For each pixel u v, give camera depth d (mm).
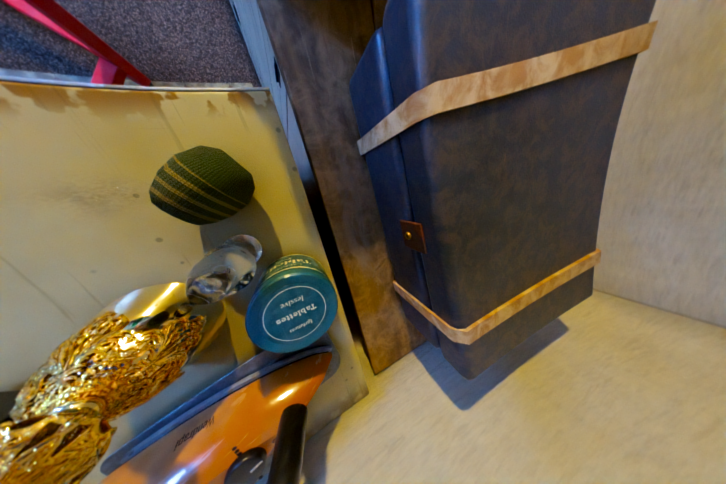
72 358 155
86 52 738
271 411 227
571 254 286
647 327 398
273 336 199
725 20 316
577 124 229
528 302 264
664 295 415
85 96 178
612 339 384
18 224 180
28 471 118
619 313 428
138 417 237
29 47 708
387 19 163
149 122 192
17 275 186
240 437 214
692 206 362
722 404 305
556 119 215
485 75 165
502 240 225
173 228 211
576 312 442
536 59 181
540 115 205
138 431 240
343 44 257
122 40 757
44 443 121
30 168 177
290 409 225
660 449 274
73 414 127
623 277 445
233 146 216
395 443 305
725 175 338
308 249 270
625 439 281
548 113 208
